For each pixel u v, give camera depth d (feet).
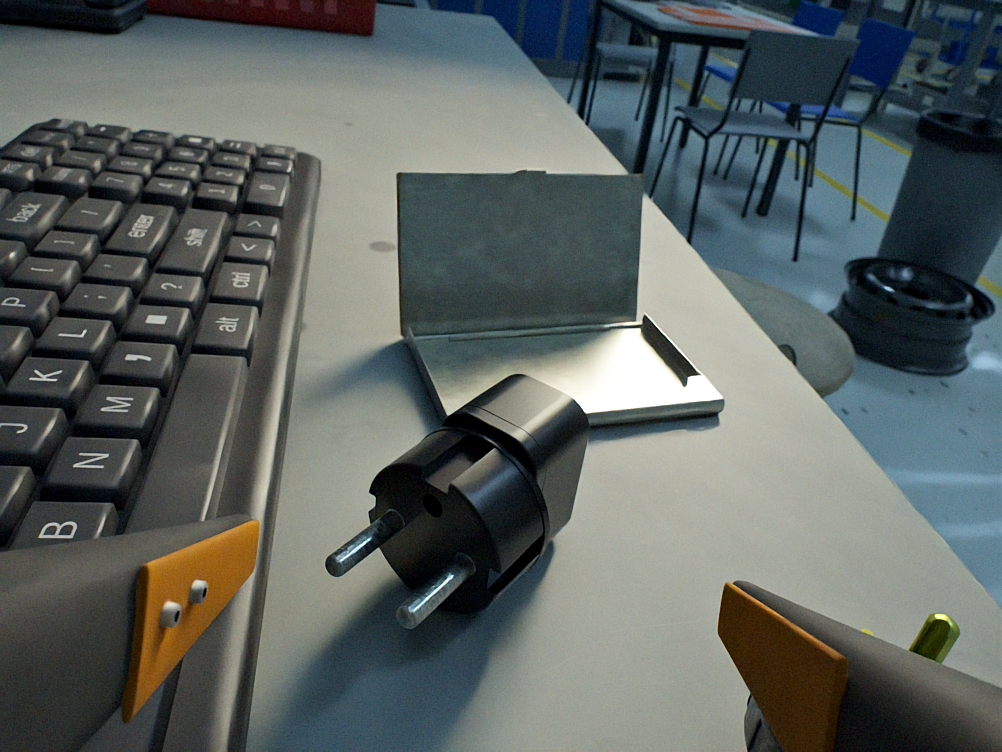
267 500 0.580
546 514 0.528
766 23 10.410
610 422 0.779
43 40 1.974
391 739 0.472
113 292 0.759
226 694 0.438
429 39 2.691
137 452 0.580
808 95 8.748
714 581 0.619
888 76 10.523
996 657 0.585
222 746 0.412
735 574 0.628
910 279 8.056
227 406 0.634
